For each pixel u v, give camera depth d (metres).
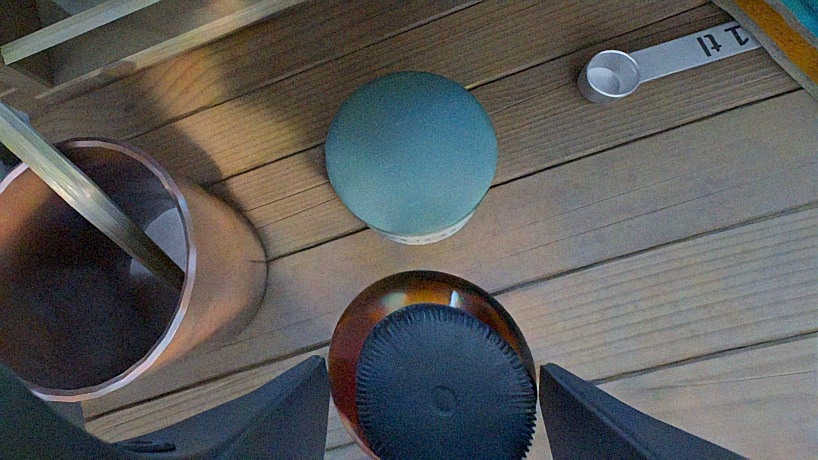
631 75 0.316
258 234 0.353
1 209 0.261
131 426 0.352
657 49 0.315
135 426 0.351
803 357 0.283
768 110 0.307
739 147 0.306
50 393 0.230
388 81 0.280
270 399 0.100
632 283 0.304
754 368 0.286
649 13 0.330
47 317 0.285
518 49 0.343
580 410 0.100
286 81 0.375
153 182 0.314
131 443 0.072
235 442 0.081
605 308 0.305
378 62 0.362
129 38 0.269
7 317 0.262
